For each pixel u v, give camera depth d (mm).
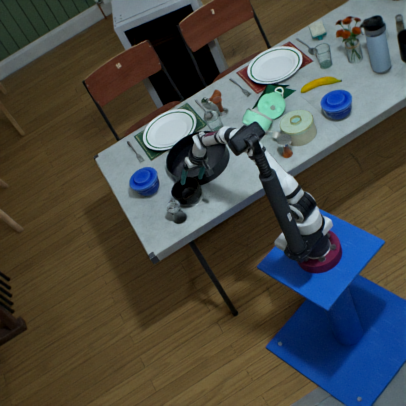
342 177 3329
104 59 4938
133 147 2898
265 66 2924
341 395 2573
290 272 2291
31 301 3541
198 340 2997
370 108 2530
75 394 3043
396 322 2691
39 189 4168
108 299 3354
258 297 3035
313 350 2743
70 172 4167
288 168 2476
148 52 3350
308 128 2475
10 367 3290
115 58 3302
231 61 4333
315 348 2746
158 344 3062
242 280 3131
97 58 4985
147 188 2586
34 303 3523
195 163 2304
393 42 2738
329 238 2270
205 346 2963
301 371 2700
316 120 2593
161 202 2602
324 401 2597
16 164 4444
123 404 2916
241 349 2887
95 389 3022
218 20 3386
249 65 2945
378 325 2712
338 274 2215
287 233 2008
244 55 4325
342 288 2174
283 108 2679
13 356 3330
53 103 4787
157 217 2555
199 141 2213
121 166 2841
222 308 3066
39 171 4295
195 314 3099
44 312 3454
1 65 5247
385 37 2510
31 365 3250
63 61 5146
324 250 2215
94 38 5210
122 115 4372
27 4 5052
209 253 3314
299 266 2294
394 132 3404
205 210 2487
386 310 2743
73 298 3445
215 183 2564
